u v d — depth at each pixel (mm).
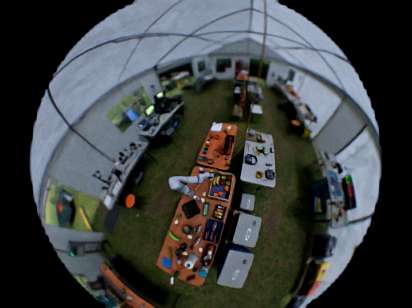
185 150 2817
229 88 5140
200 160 1676
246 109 3652
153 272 1212
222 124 2138
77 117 876
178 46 1668
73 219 1724
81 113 933
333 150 1425
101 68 587
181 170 2486
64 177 763
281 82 4089
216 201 1316
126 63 980
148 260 1367
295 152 2335
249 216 1202
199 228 1031
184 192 1043
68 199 1827
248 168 1515
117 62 765
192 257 868
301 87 2750
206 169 1598
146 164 2735
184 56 2990
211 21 880
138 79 1876
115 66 815
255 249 1361
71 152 897
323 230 1095
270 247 1315
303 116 2215
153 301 717
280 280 831
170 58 2317
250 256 885
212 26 1121
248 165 1543
